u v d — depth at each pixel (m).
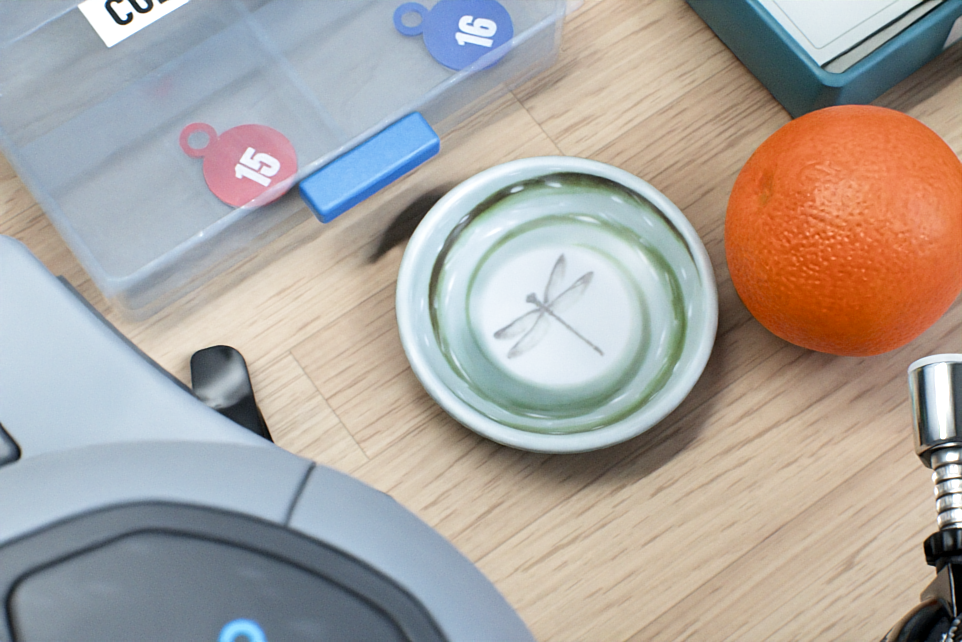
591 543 0.543
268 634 0.144
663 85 0.603
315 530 0.154
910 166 0.511
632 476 0.551
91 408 0.279
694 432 0.556
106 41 0.564
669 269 0.562
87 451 0.170
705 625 0.534
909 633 0.409
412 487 0.549
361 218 0.583
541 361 0.556
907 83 0.604
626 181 0.563
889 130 0.518
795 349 0.567
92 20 0.567
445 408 0.535
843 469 0.552
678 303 0.558
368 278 0.575
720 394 0.561
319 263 0.577
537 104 0.600
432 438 0.555
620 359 0.556
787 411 0.559
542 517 0.546
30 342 0.284
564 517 0.546
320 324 0.569
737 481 0.551
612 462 0.553
